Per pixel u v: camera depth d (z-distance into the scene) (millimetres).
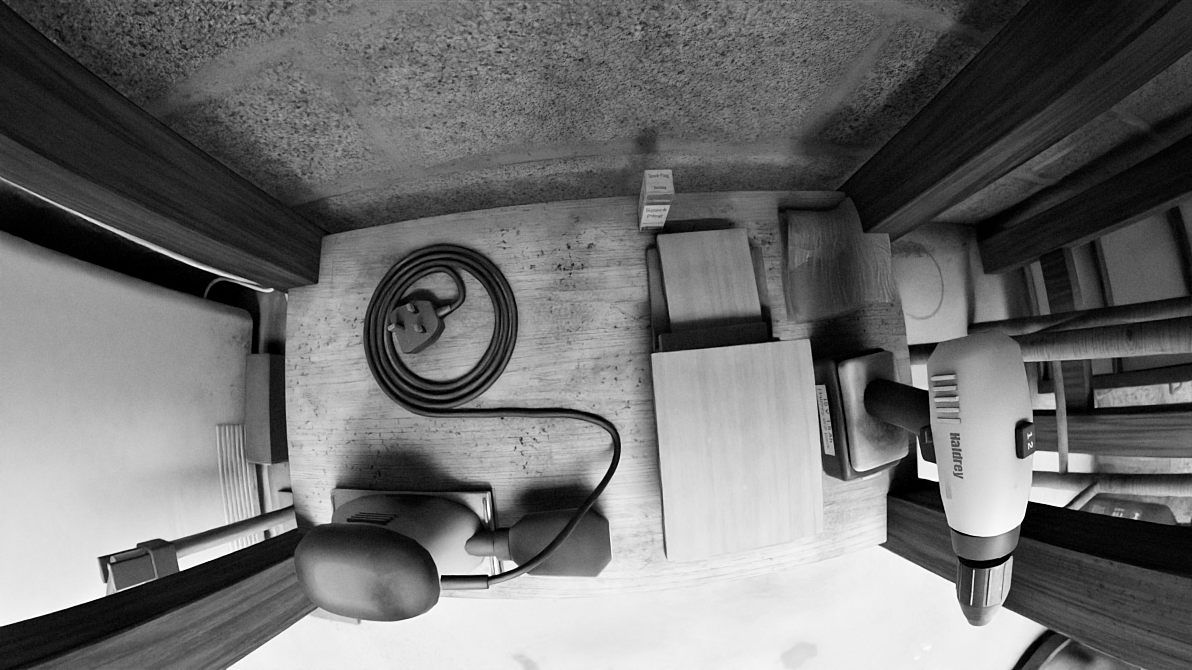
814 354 407
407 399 393
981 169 249
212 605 193
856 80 306
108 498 256
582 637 559
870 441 327
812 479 316
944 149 264
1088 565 127
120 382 309
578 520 317
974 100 216
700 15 248
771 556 376
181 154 208
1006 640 524
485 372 397
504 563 375
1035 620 158
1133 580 87
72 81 89
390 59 254
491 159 421
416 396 400
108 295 294
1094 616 108
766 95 341
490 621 561
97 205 151
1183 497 285
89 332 262
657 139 414
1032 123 175
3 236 123
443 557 322
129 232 199
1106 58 94
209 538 345
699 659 551
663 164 468
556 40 267
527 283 417
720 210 429
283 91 252
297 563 246
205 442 455
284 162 345
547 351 407
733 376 329
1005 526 172
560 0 229
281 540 343
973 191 291
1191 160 154
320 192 418
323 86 262
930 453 255
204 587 200
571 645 556
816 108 356
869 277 408
